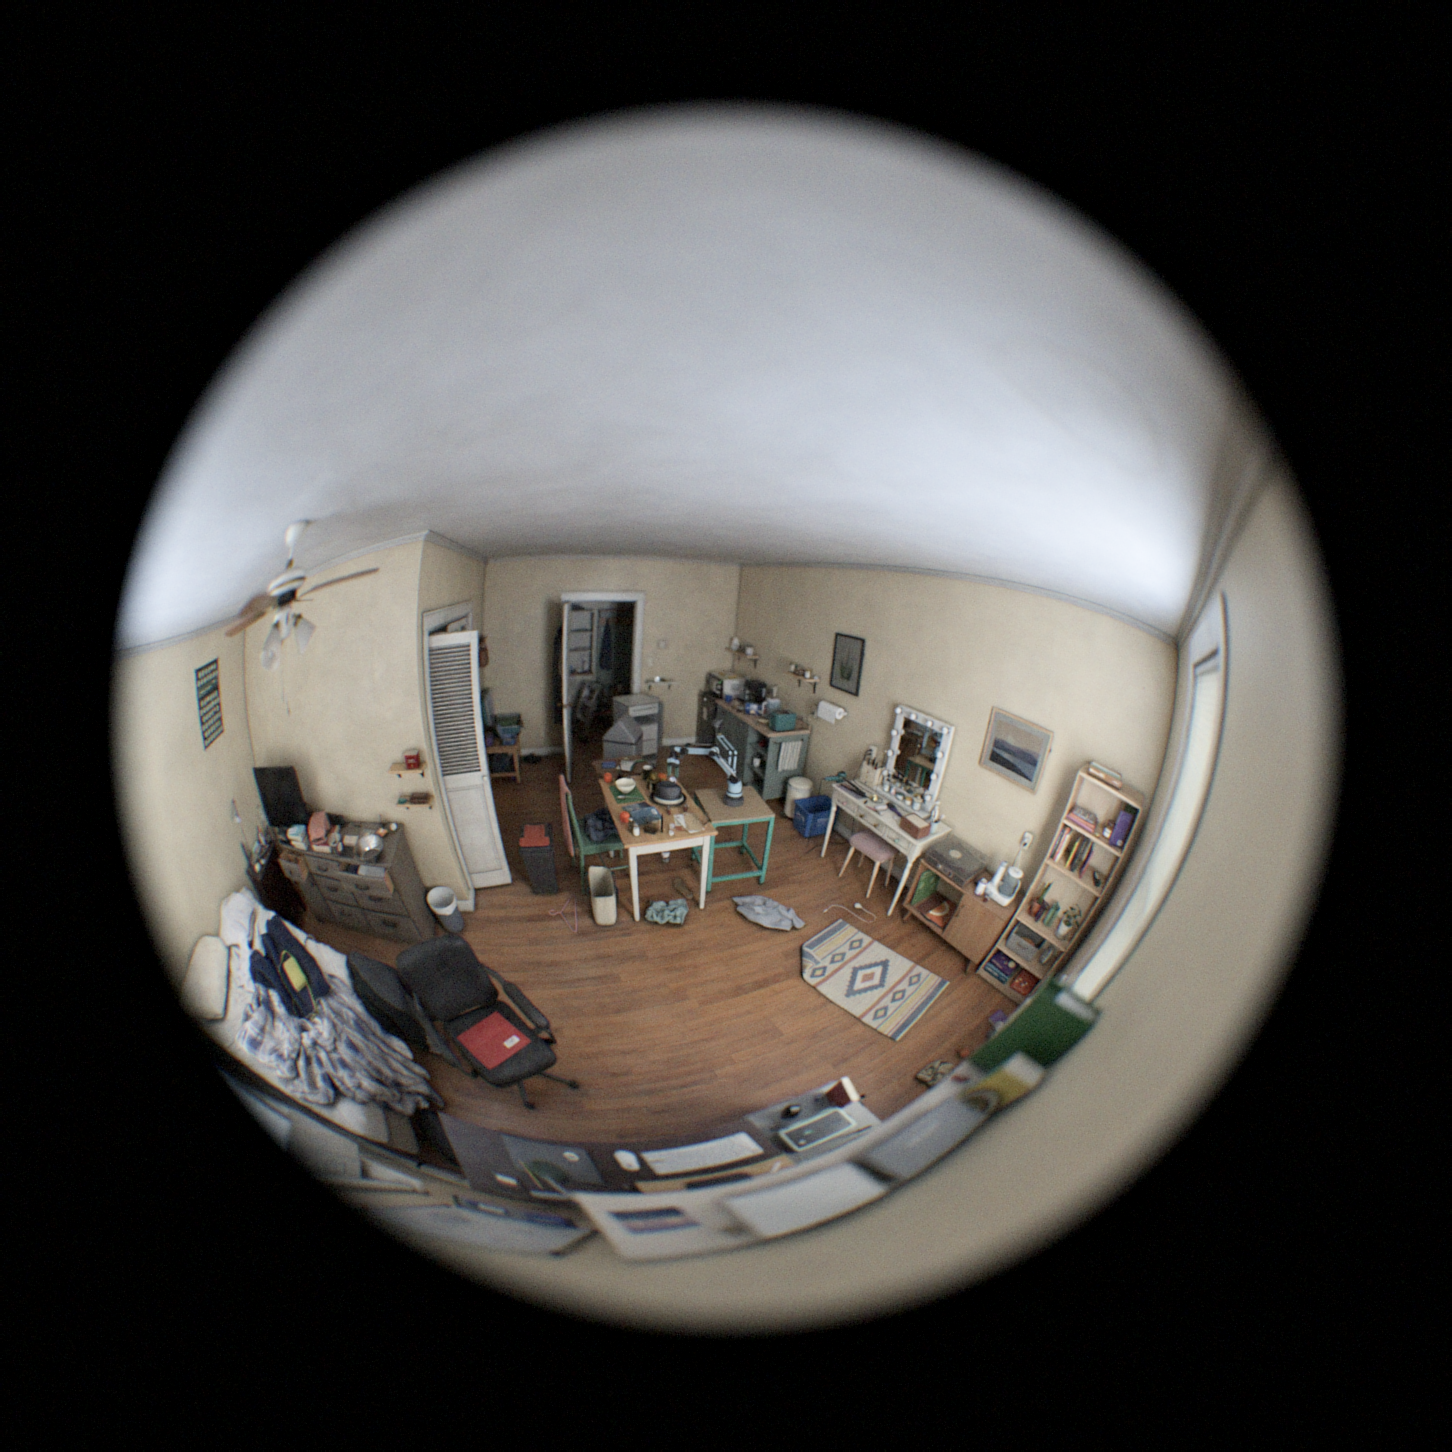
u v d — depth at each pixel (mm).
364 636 1552
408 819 1983
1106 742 1534
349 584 1367
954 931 2228
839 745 4083
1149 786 1116
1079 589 1391
